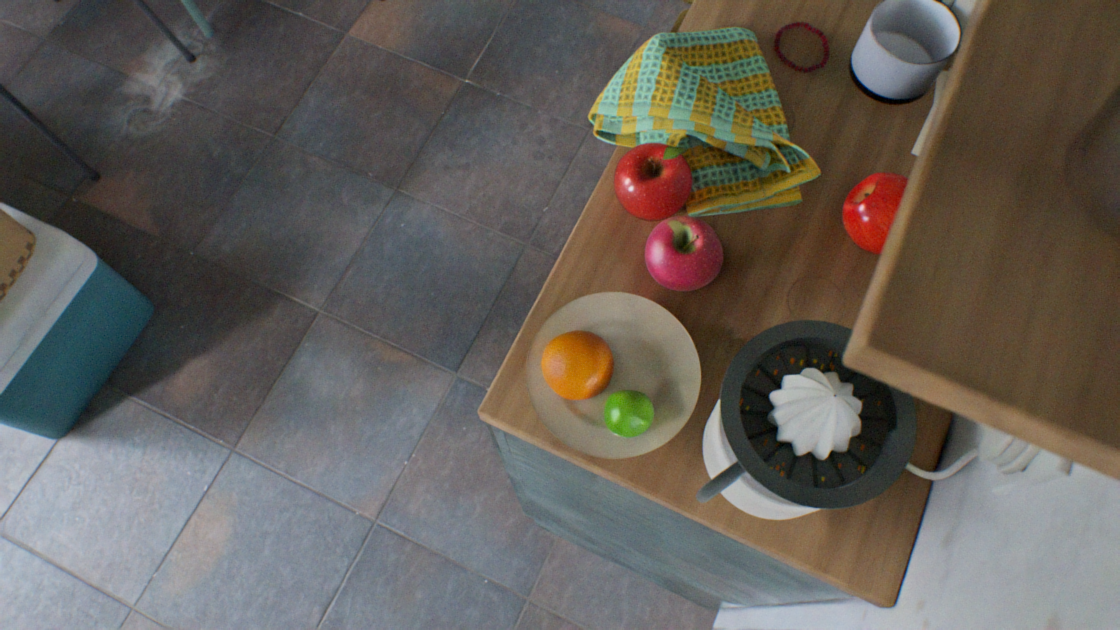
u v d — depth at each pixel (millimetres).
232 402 1698
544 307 795
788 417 585
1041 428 283
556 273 808
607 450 730
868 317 297
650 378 761
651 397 755
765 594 1001
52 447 1668
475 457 1650
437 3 2075
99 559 1586
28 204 1875
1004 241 306
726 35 868
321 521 1607
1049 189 314
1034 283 299
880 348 291
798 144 859
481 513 1609
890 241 318
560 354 737
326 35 2042
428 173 1893
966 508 641
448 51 2020
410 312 1767
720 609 1529
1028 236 306
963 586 587
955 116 326
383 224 1846
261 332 1754
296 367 1724
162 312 1774
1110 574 428
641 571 1463
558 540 1588
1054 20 343
